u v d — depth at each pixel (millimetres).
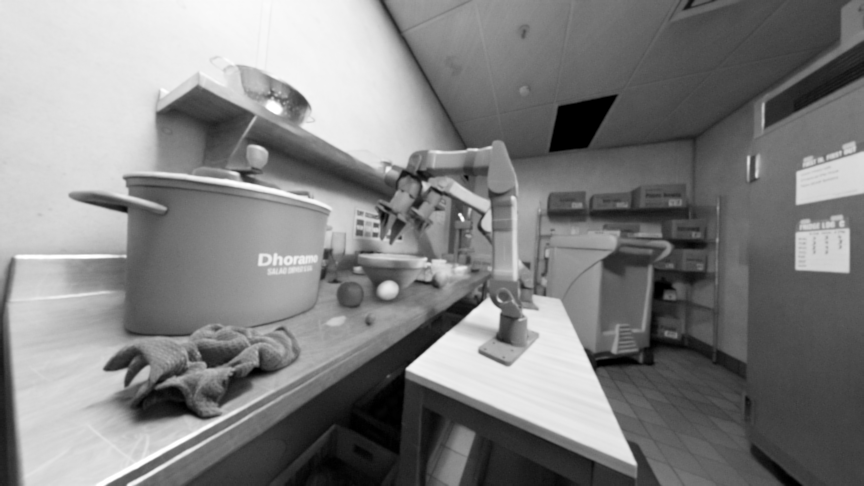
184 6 623
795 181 950
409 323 494
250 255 369
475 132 2877
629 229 2718
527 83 1989
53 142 463
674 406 1484
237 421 202
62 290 467
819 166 872
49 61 455
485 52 1703
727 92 1937
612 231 2685
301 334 367
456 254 1737
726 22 1382
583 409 275
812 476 843
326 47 1046
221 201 343
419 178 593
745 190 1997
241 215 358
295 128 654
